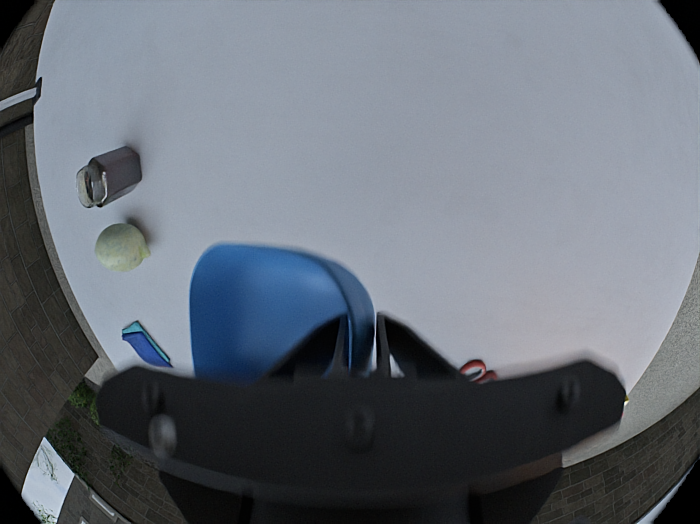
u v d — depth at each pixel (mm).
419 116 251
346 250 332
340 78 244
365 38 220
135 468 2735
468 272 321
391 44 219
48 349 1733
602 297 302
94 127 293
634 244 254
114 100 270
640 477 1270
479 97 230
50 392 1579
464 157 262
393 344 110
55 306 1958
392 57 226
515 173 258
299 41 228
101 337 585
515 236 290
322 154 284
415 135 261
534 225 279
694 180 160
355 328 96
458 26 196
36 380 1401
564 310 323
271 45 232
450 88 231
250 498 54
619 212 243
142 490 2401
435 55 218
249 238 344
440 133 255
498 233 292
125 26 209
